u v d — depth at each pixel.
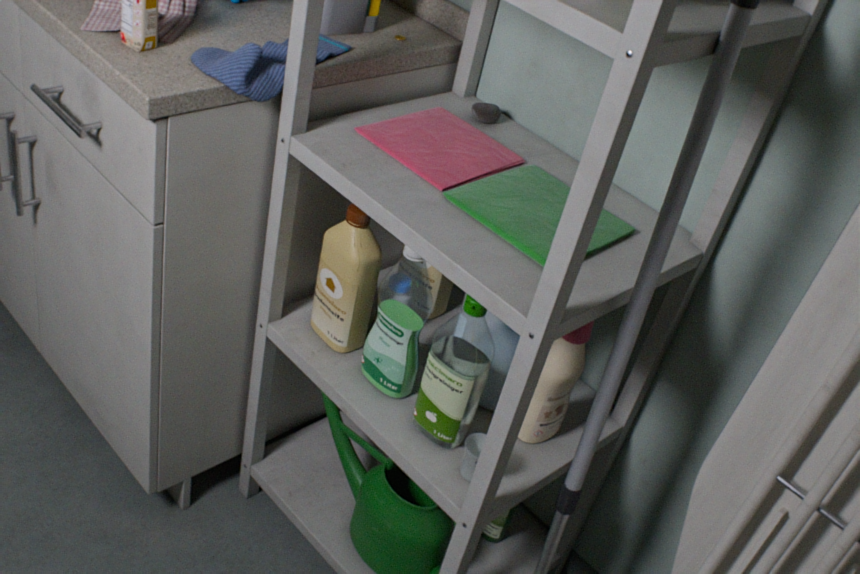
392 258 1.760
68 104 1.392
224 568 1.671
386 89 1.473
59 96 1.409
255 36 1.386
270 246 1.451
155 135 1.212
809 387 1.161
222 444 1.721
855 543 1.156
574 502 1.327
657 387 1.477
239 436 1.745
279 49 1.328
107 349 1.581
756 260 1.278
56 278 1.667
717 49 0.949
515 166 1.389
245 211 1.409
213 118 1.261
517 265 1.171
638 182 1.385
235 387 1.648
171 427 1.585
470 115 1.502
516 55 1.482
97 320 1.575
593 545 1.700
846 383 1.127
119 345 1.533
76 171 1.447
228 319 1.528
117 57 1.239
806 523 1.199
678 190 1.036
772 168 1.219
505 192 1.295
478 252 1.177
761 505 1.240
